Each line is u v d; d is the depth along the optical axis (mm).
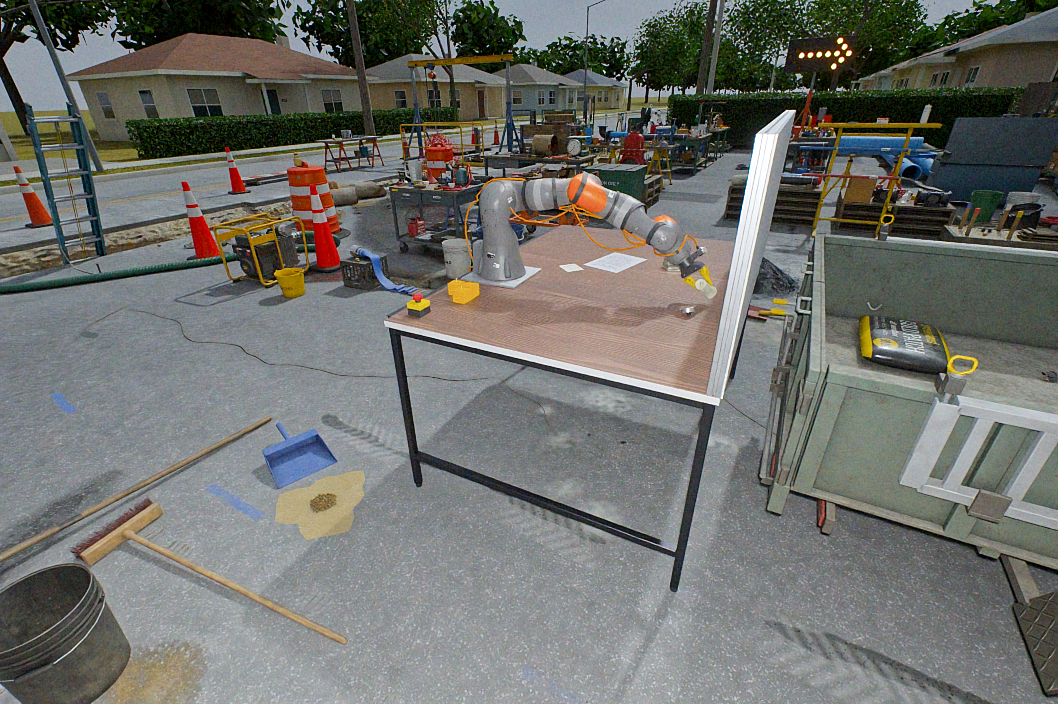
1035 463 1105
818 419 1350
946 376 1138
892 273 2396
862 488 1398
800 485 1459
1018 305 2214
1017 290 2194
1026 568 1345
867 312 2519
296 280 4649
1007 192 7400
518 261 2334
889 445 1312
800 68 12714
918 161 10718
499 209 2162
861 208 6627
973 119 7231
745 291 1273
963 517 1273
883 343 2121
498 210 2162
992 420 1107
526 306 2055
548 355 1661
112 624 1595
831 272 2522
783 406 1871
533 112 18922
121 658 1618
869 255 2411
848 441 1361
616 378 1544
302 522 2186
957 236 5468
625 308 2015
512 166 7854
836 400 1305
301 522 2187
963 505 1261
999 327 2281
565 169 8505
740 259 1227
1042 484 1178
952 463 1199
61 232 5619
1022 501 1179
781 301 2049
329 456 2586
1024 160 7139
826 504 1569
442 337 1836
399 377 2076
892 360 2053
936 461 1201
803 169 7073
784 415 1741
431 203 5466
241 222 9152
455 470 2168
